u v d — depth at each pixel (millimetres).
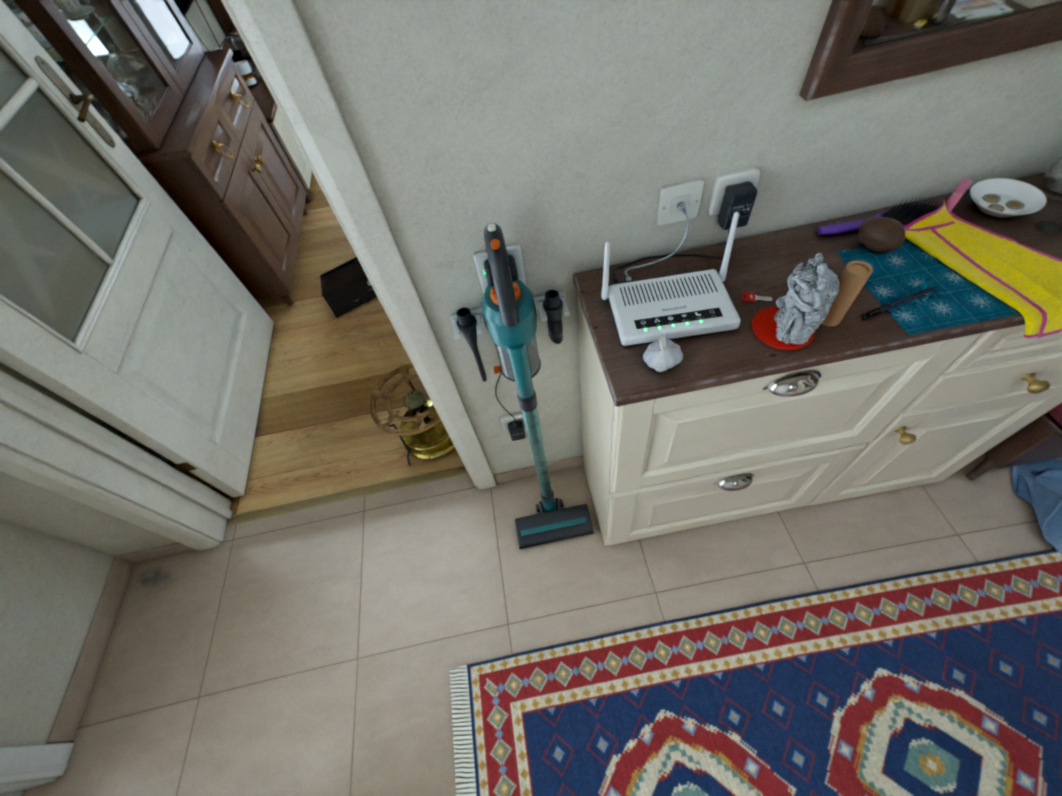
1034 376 1010
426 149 746
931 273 880
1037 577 1413
